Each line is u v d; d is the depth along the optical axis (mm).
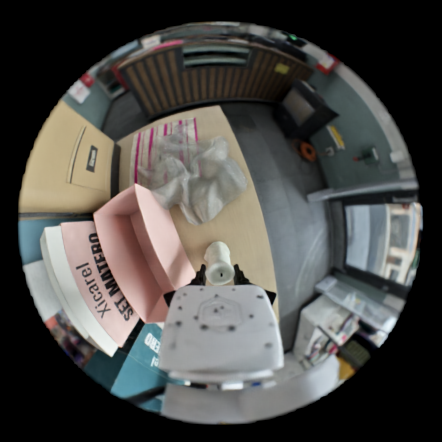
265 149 1040
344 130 459
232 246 288
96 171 152
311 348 754
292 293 1146
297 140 1060
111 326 90
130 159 255
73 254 78
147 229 146
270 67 336
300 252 1121
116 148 220
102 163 169
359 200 635
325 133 730
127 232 232
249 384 709
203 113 265
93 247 129
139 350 106
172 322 69
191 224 278
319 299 1087
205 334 60
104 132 836
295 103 592
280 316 1156
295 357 951
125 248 206
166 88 516
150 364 93
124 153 251
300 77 348
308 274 1152
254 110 1009
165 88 514
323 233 1145
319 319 779
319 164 1064
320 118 530
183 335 57
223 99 870
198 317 77
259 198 1055
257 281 299
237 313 81
